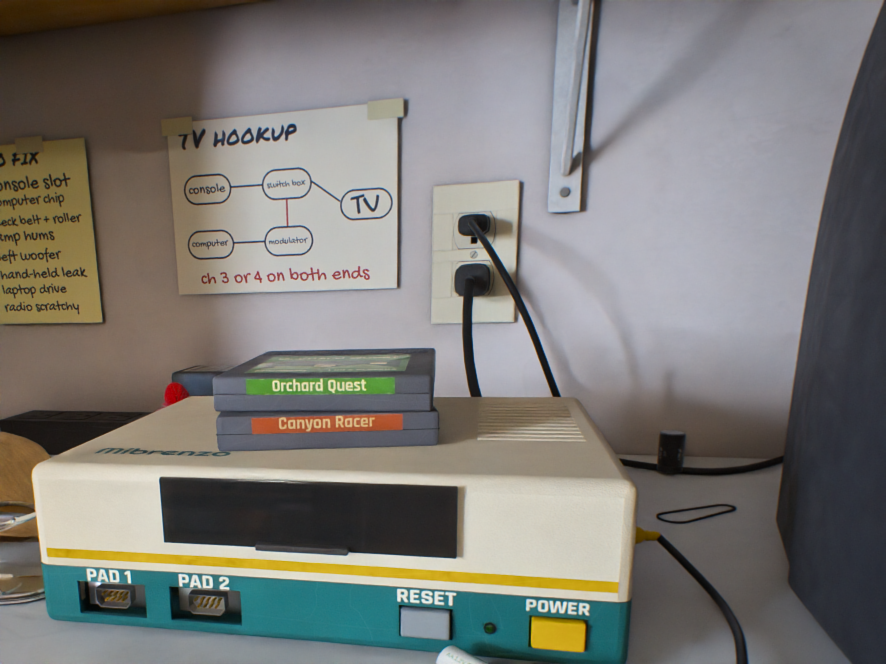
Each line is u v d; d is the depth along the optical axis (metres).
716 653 0.326
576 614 0.304
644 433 0.653
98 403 0.795
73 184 0.738
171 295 0.743
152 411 0.780
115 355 0.776
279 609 0.336
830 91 0.566
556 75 0.600
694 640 0.338
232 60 0.673
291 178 0.679
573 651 0.308
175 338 0.753
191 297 0.738
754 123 0.580
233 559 0.335
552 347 0.657
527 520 0.299
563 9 0.588
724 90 0.580
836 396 0.313
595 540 0.295
